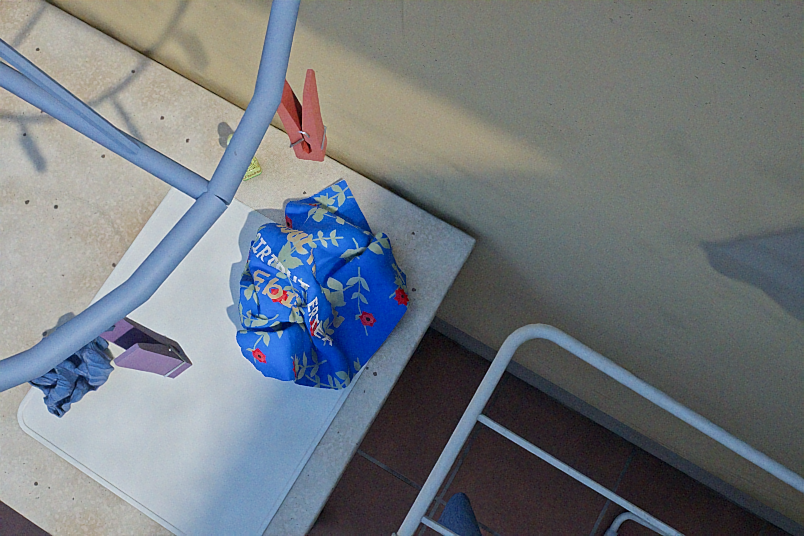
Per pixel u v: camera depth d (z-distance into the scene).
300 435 0.758
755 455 0.609
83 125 0.250
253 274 0.733
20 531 1.501
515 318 1.094
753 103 0.378
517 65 0.469
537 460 1.526
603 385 1.181
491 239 0.818
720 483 1.402
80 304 0.793
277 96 0.253
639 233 0.595
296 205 0.794
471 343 1.497
